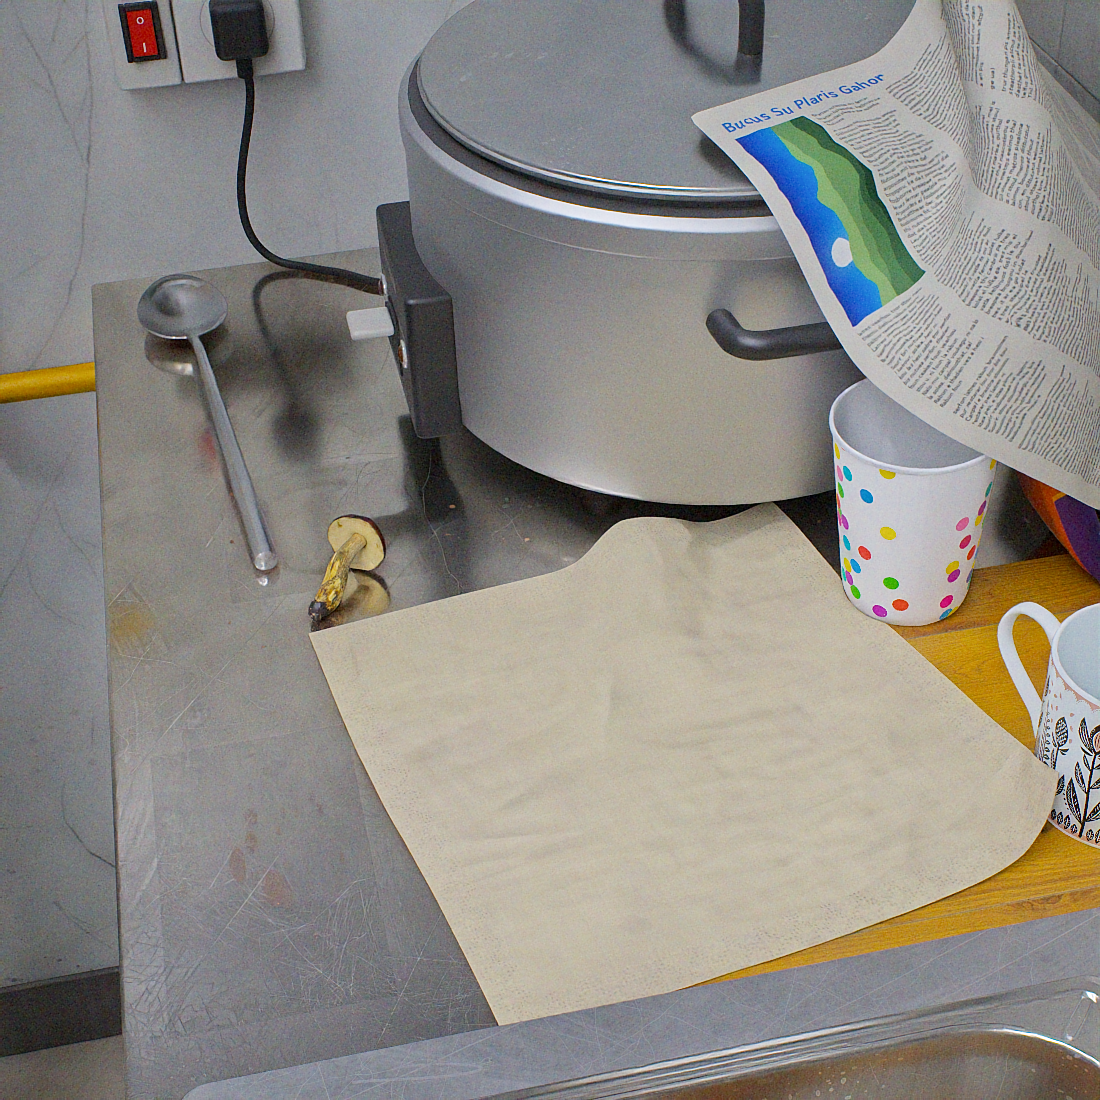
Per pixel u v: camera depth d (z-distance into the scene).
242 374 1.211
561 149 0.952
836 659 0.968
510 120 0.978
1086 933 0.743
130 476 1.123
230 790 0.909
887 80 0.979
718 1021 0.714
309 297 1.287
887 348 0.910
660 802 0.890
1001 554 1.036
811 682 0.954
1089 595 1.004
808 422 0.997
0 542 1.513
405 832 0.880
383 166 1.384
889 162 0.932
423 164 1.004
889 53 0.991
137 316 1.274
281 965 0.822
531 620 1.002
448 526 1.073
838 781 0.897
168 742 0.937
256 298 1.289
